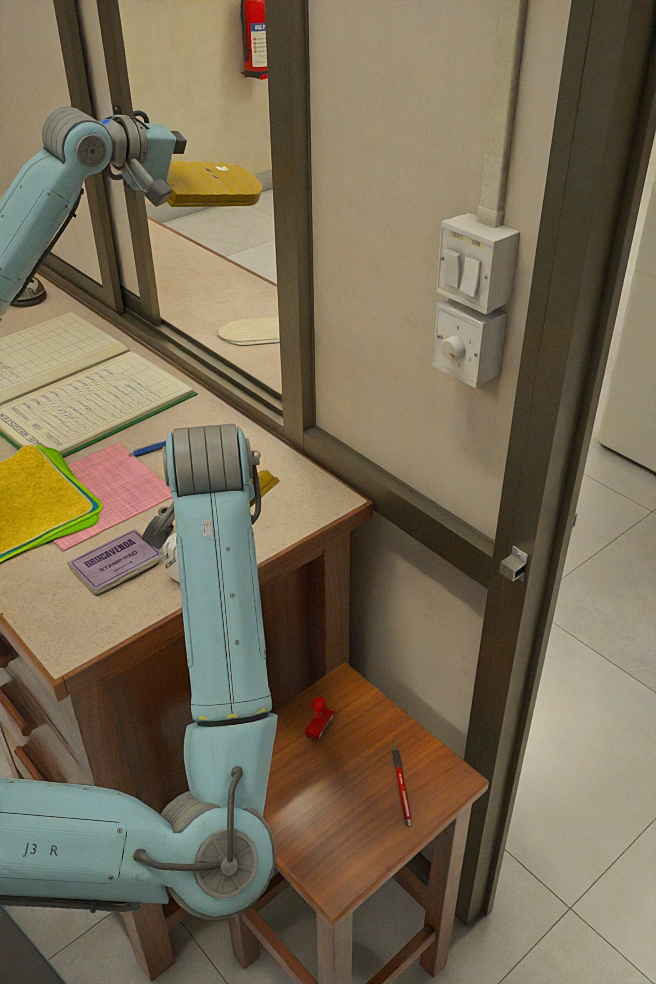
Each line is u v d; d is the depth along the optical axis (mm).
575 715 2193
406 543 1438
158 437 1545
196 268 2070
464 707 1510
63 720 1308
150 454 1506
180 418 1590
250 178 1379
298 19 1115
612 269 963
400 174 1112
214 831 803
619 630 2410
